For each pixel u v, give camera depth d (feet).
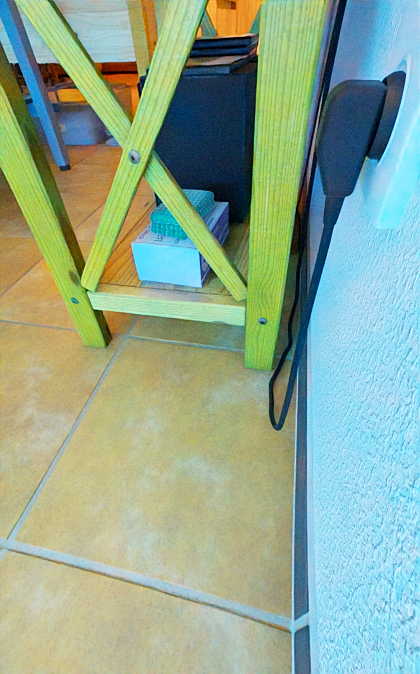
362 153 0.536
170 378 1.602
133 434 1.389
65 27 0.872
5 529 1.150
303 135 0.875
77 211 3.185
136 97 8.490
